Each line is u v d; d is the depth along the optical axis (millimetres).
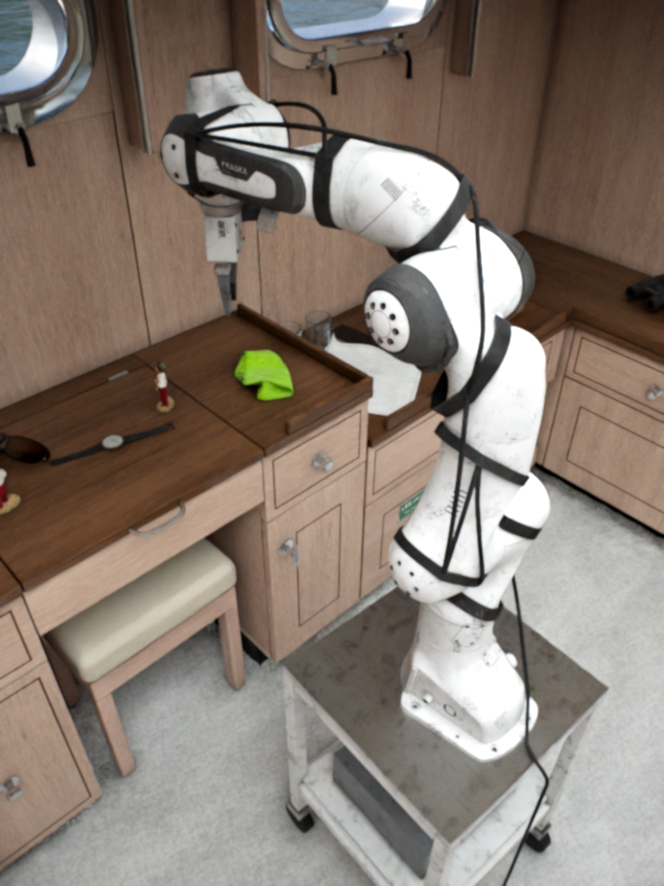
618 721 1749
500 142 2205
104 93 1302
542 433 2311
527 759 1071
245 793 1609
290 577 1641
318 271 1911
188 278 1628
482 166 2197
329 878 1470
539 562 2154
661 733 1723
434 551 884
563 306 2090
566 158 2297
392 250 848
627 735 1720
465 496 865
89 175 1355
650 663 1878
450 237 793
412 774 1053
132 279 1527
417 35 1756
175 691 1809
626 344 1944
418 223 773
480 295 762
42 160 1281
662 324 2015
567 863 1492
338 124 1724
